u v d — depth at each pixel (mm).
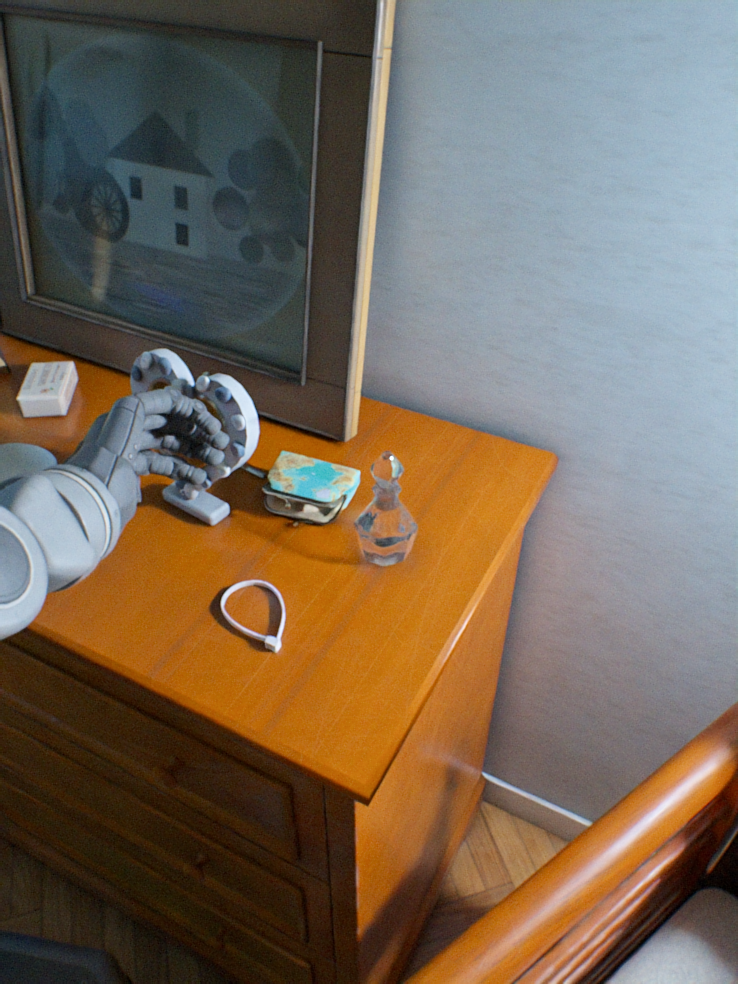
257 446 856
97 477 439
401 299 841
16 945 924
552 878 641
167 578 705
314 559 724
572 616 991
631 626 953
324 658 638
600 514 879
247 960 1015
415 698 610
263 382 871
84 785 929
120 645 647
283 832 725
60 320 978
